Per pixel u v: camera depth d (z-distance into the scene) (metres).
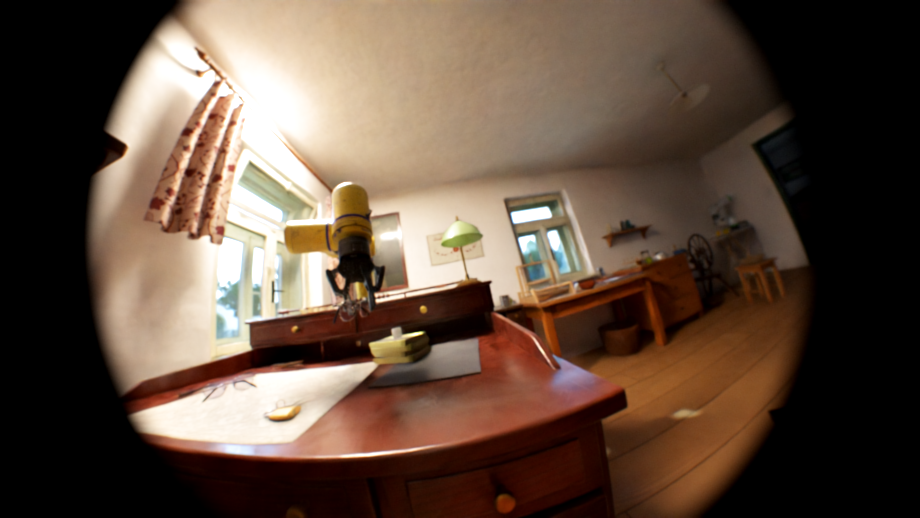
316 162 1.728
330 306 0.938
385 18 0.852
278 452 0.186
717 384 0.815
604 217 2.530
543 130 1.931
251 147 1.038
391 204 2.486
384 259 2.281
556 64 1.253
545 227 2.562
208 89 0.645
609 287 1.651
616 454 0.703
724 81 1.333
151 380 0.344
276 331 0.752
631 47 1.115
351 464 0.180
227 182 0.784
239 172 0.961
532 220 2.584
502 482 0.195
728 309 1.643
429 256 2.313
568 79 1.381
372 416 0.277
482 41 1.060
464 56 1.139
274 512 0.166
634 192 2.670
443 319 0.811
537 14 0.926
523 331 0.462
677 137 2.265
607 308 2.199
